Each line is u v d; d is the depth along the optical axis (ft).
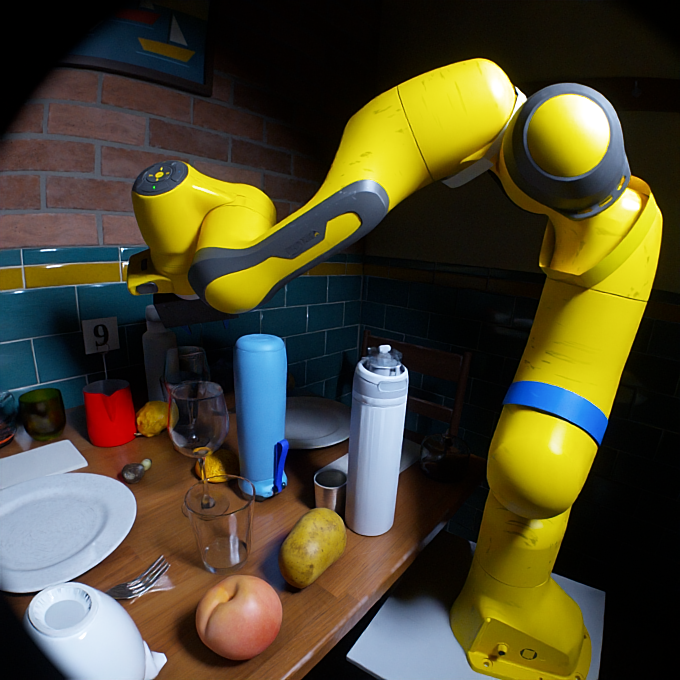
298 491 1.991
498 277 4.073
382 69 4.348
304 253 1.386
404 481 2.156
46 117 2.046
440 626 1.860
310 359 4.681
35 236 2.213
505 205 3.878
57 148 2.167
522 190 1.137
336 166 1.282
